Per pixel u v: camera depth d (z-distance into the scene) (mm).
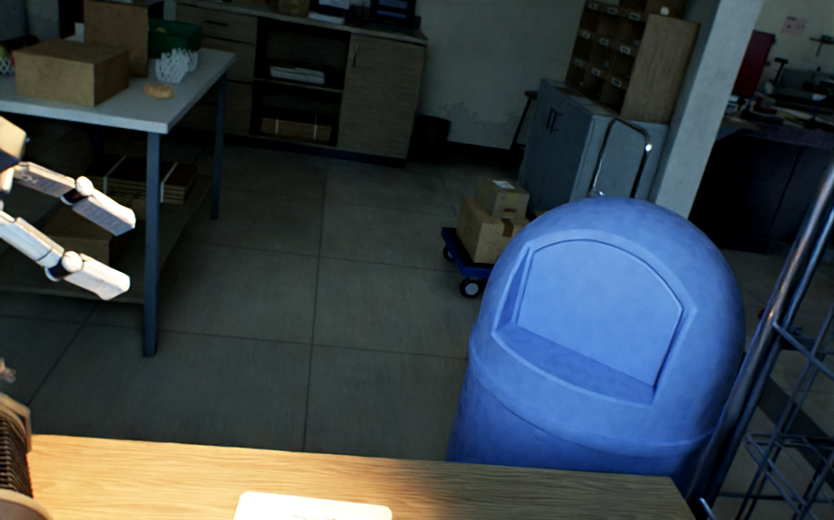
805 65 8896
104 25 2330
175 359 2338
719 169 4269
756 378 948
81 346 2312
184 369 2296
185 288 2792
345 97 4602
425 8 5056
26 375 2126
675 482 1149
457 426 1312
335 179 4414
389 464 855
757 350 930
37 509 556
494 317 1172
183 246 3141
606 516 838
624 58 3821
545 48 5268
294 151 4783
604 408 1056
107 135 4418
